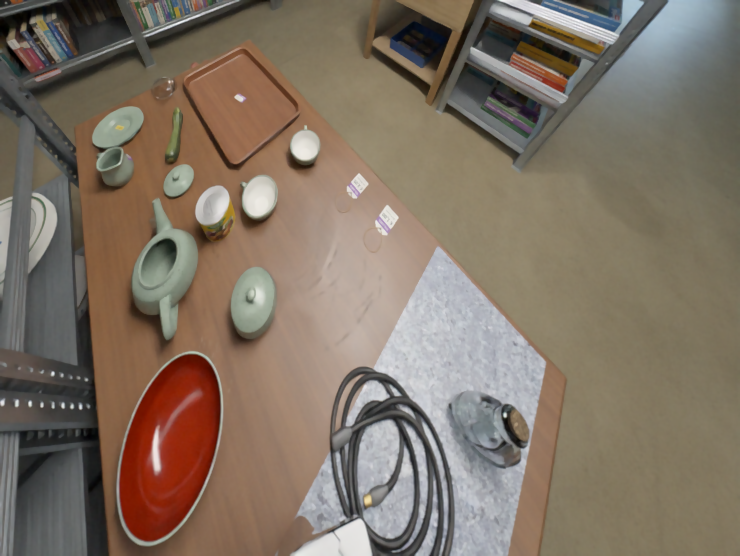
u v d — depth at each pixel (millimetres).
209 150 800
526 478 400
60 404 438
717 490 759
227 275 576
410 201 1341
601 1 1170
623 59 2238
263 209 673
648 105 1855
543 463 410
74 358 583
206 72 1041
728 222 1294
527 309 1042
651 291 1091
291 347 498
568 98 1182
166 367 438
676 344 977
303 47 2283
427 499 383
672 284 1109
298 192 712
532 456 415
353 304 545
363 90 1914
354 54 2223
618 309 1047
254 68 1071
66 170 887
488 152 1557
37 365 424
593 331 999
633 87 1987
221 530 367
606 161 1527
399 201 699
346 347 499
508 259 1164
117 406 443
